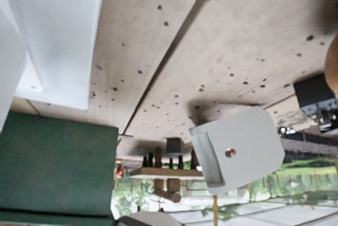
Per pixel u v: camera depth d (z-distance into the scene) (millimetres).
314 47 95
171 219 169
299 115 201
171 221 166
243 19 83
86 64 110
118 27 93
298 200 7403
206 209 7532
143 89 160
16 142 212
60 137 237
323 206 5304
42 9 69
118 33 97
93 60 121
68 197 214
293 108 182
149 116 223
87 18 76
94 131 258
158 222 157
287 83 136
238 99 170
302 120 215
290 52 102
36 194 201
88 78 127
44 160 219
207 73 132
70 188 219
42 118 236
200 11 82
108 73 136
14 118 221
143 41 103
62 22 77
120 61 122
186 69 129
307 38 88
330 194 8241
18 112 228
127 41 103
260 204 7590
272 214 5225
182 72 133
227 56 112
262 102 173
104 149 255
